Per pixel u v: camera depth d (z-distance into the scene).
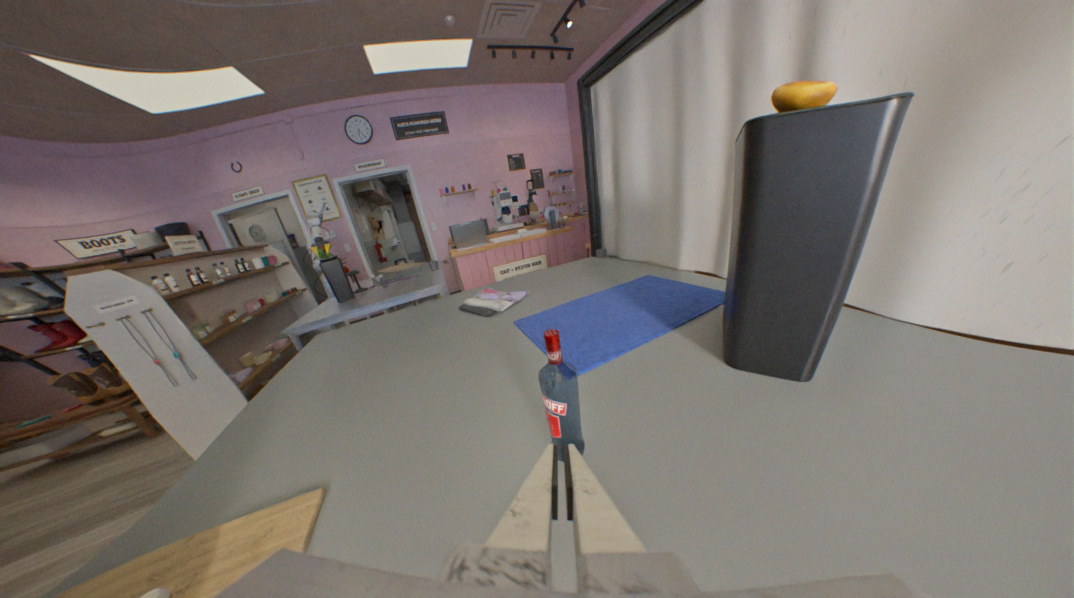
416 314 0.870
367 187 4.459
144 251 2.310
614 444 0.284
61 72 1.511
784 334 0.297
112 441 1.980
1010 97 0.241
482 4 1.947
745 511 0.196
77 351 2.499
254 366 1.710
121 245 2.361
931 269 0.318
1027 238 0.254
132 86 1.639
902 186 0.327
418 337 0.676
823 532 0.166
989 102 0.248
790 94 0.259
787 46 0.397
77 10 1.251
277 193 2.935
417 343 0.641
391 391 0.460
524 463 0.282
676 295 0.623
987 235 0.270
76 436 1.807
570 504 0.074
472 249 2.246
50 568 1.019
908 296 0.351
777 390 0.303
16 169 2.007
